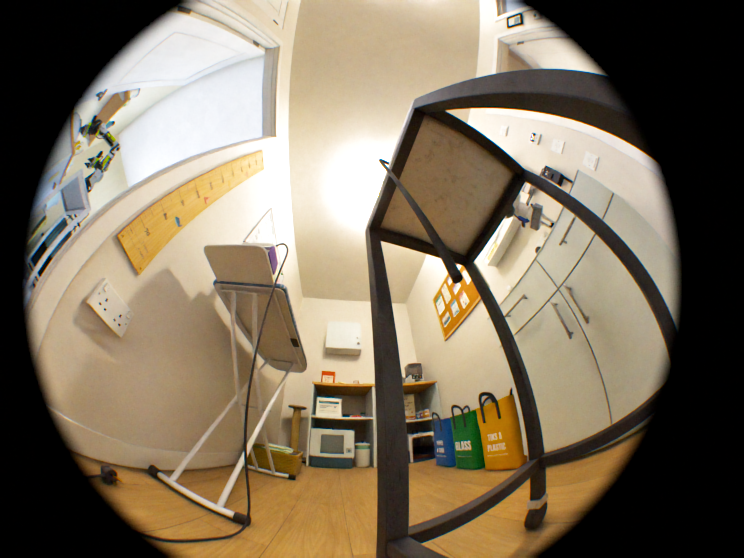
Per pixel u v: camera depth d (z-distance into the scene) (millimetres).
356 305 3081
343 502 433
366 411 1869
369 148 1527
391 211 473
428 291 2332
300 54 773
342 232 2232
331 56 820
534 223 609
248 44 376
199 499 152
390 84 1035
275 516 240
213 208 693
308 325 2734
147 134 883
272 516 236
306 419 1803
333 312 2944
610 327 167
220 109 1052
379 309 302
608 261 188
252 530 131
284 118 1196
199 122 1083
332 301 3096
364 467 1174
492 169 353
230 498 260
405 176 402
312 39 650
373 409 1557
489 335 1147
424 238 529
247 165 881
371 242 438
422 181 408
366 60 856
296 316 2691
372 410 1573
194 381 573
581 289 306
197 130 1145
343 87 1076
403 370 2347
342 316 2906
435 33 499
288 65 820
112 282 223
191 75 443
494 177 367
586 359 240
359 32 605
